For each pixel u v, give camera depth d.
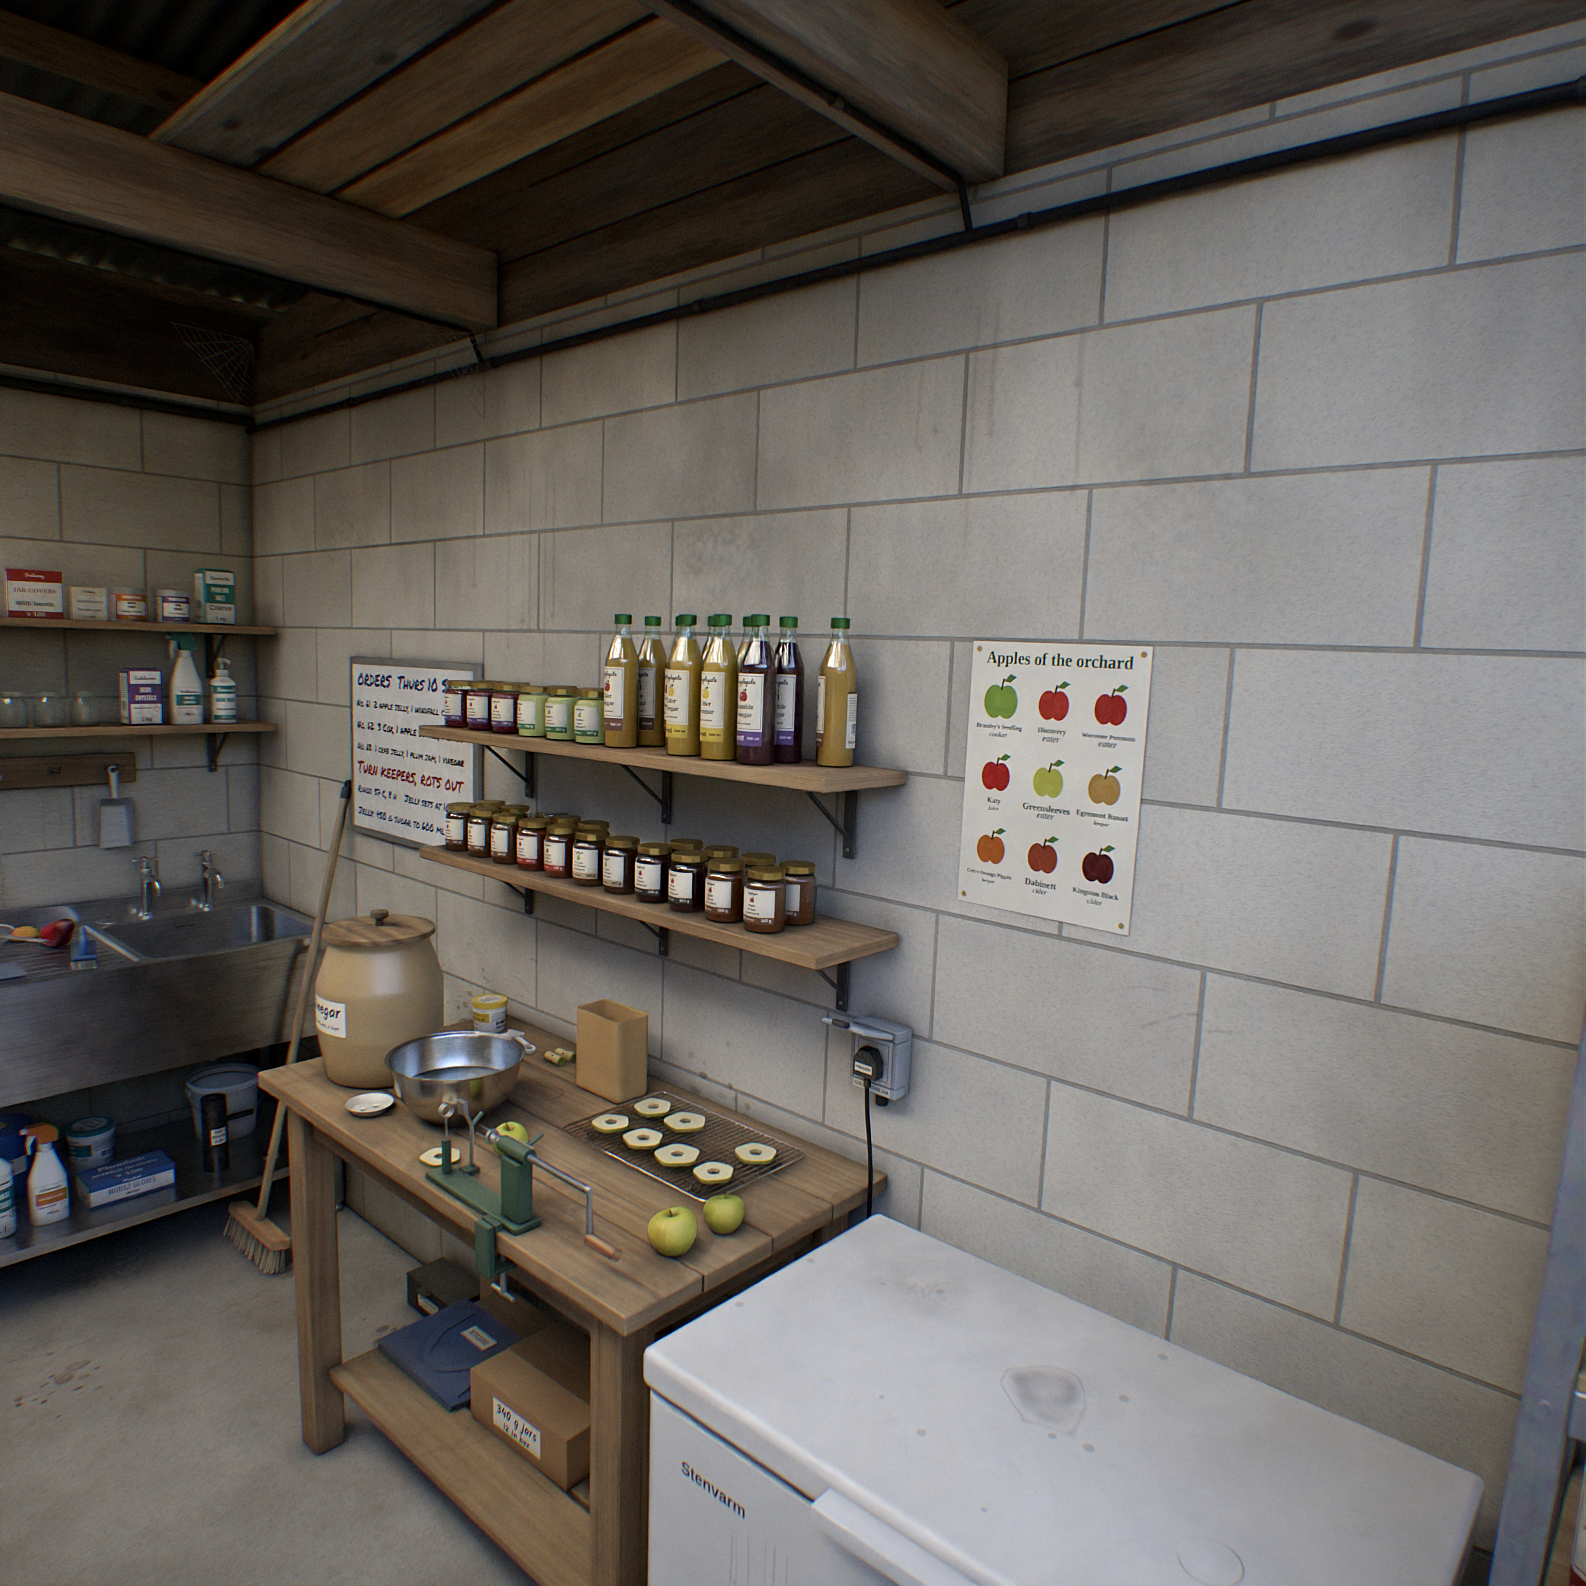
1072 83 1.554
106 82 2.181
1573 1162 0.862
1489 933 1.279
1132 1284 1.623
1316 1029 1.421
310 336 3.187
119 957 2.900
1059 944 1.664
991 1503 1.172
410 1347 2.377
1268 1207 1.479
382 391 2.832
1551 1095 1.247
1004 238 1.634
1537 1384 0.888
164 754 3.354
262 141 1.939
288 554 3.313
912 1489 1.189
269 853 3.566
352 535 3.035
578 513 2.359
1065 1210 1.691
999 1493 1.187
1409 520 1.303
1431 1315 1.349
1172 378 1.482
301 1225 2.256
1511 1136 1.278
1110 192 1.518
